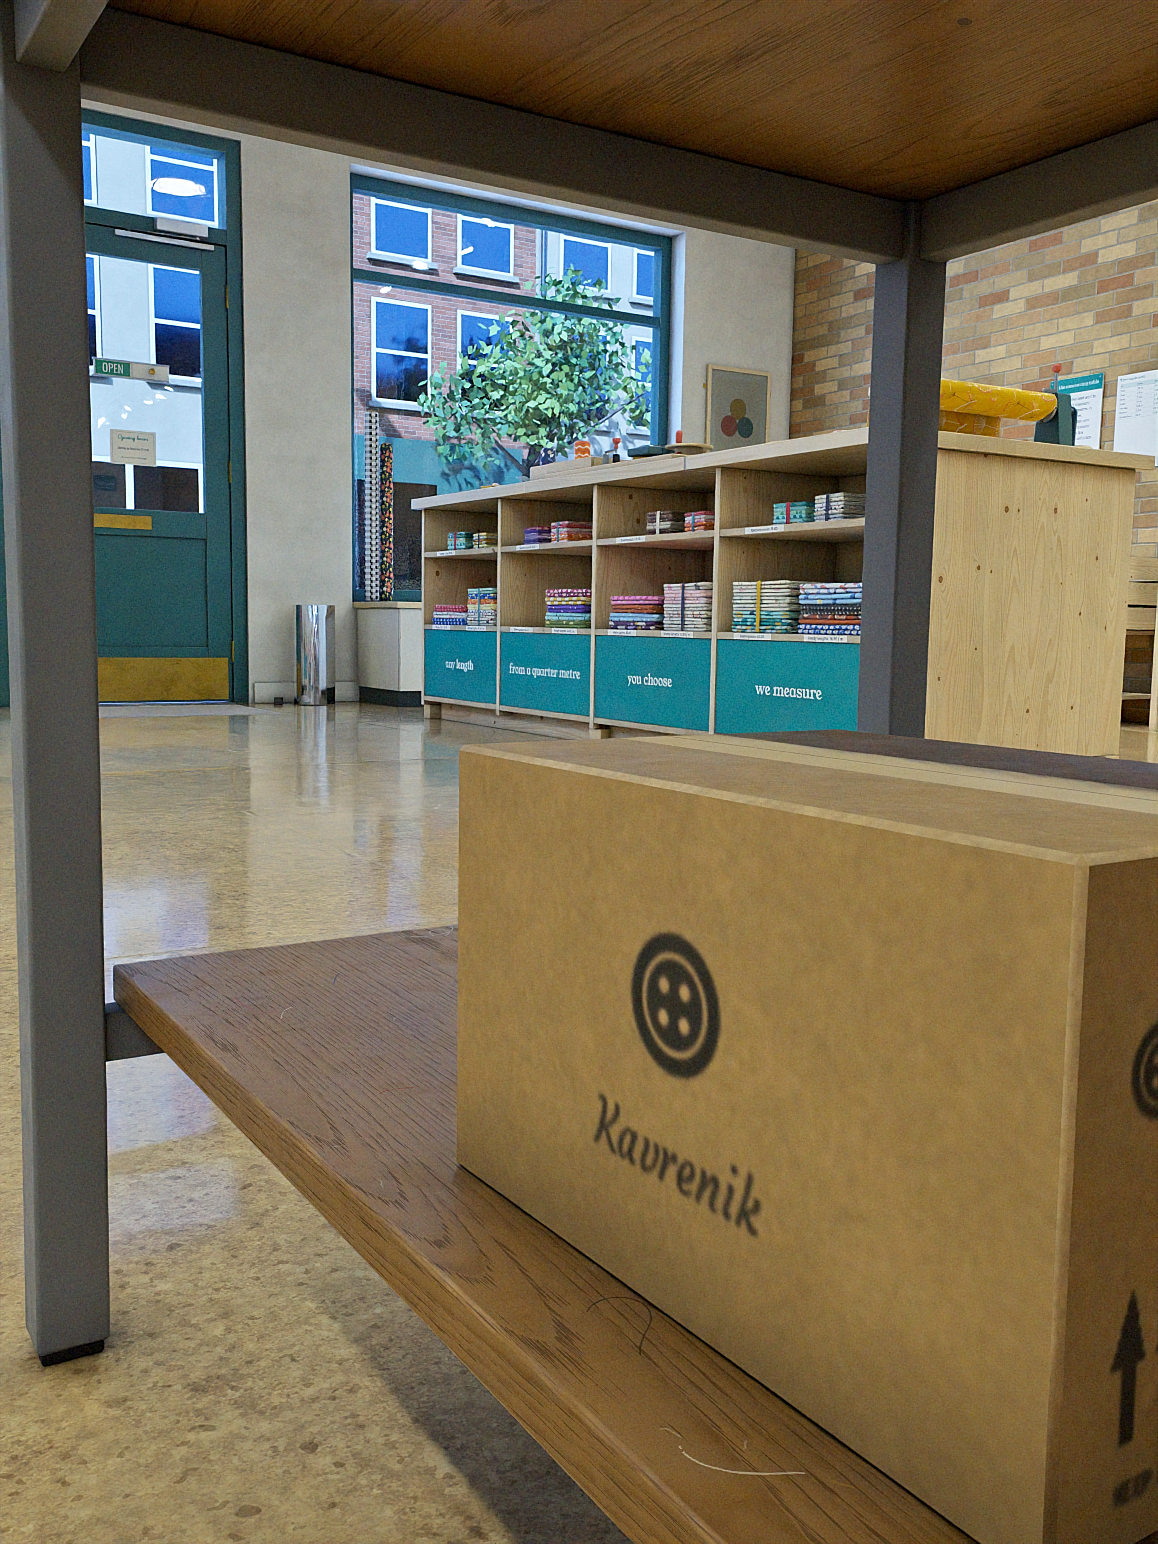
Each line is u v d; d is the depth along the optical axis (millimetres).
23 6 679
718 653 4035
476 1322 409
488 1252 446
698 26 743
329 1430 724
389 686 6544
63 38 673
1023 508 3691
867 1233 333
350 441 6754
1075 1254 287
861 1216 334
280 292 6499
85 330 734
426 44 772
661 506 4700
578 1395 365
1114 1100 290
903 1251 323
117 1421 730
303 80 790
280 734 4913
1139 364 6165
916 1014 316
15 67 704
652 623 4334
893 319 1055
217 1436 718
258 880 2206
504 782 471
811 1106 347
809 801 355
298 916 1947
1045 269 6578
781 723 3804
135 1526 648
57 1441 713
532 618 5251
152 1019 727
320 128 798
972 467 3574
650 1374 376
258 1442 713
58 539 736
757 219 968
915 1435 323
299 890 2131
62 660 744
